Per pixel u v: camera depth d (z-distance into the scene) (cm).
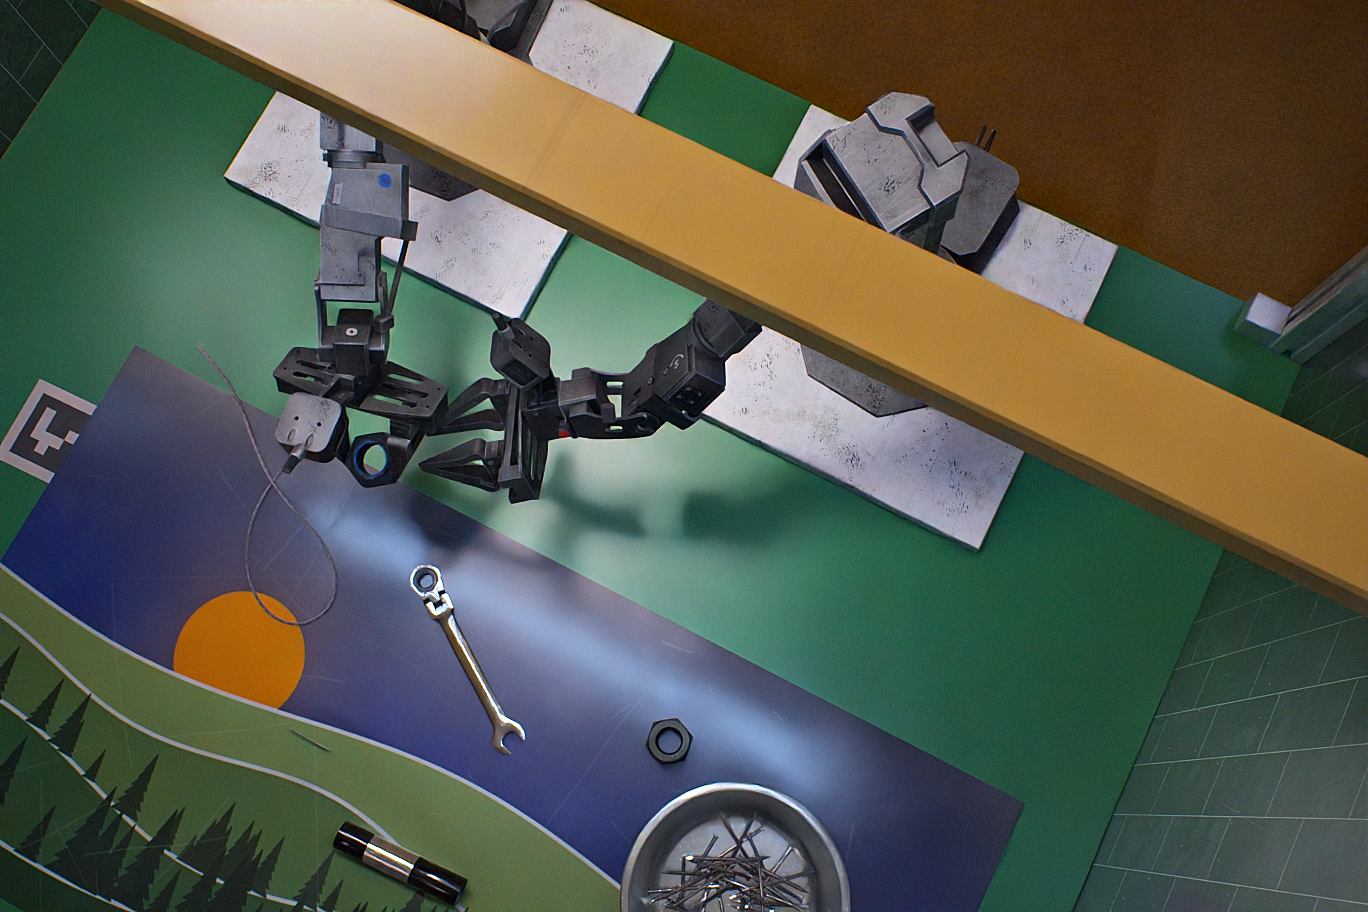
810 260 38.6
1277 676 110.4
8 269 150.2
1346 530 36.7
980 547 140.4
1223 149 241.9
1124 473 37.1
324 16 40.5
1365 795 86.1
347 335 114.7
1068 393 37.6
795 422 143.5
